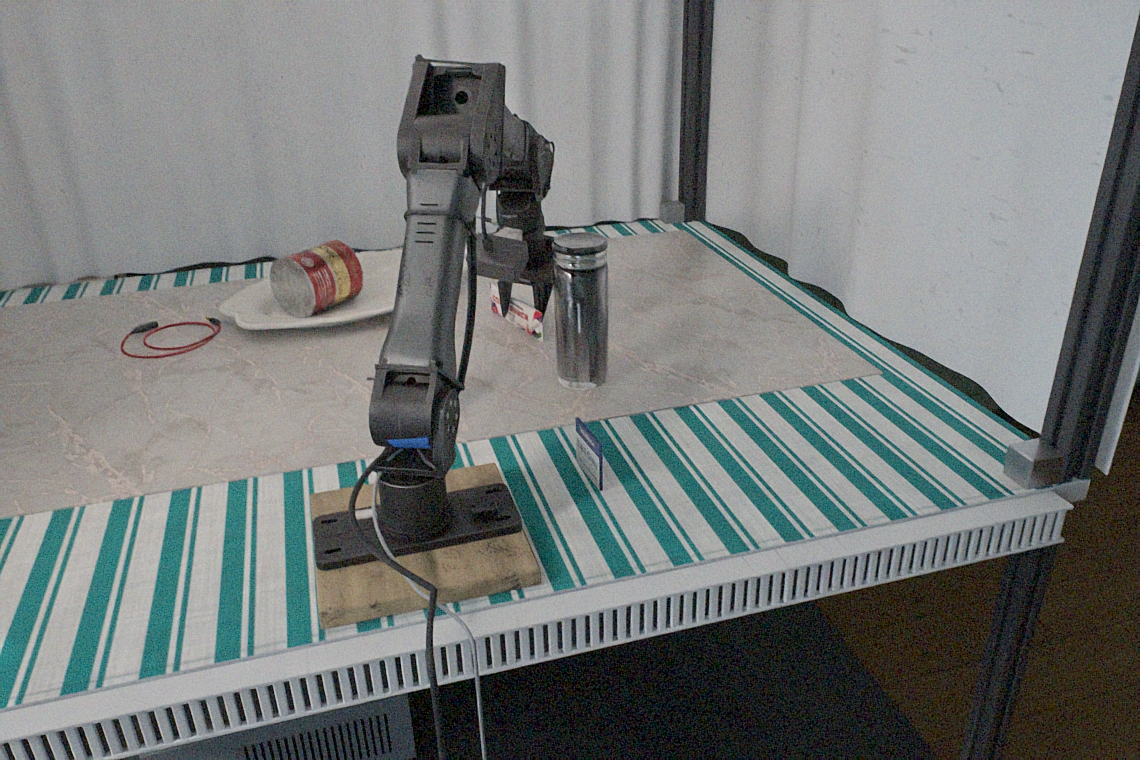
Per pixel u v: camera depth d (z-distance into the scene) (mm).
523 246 1142
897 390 1131
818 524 884
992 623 1064
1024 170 1014
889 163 1207
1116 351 877
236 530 896
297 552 862
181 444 1045
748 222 1674
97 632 769
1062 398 919
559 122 1700
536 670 1433
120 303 1451
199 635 763
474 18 1571
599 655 1459
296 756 1222
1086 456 929
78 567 849
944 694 1672
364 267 1520
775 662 1437
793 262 1484
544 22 1620
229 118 1530
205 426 1082
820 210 1411
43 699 702
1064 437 920
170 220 1572
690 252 1615
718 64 1651
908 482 946
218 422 1090
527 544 835
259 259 1699
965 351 1155
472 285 885
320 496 913
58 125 1464
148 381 1195
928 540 868
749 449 1012
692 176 1746
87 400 1149
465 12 1562
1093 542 2066
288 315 1372
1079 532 2101
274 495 950
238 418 1098
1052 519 909
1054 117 946
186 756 1171
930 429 1043
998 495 922
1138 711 1626
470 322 878
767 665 1432
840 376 1164
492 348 1265
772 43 1471
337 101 1571
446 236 841
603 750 1291
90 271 1577
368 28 1517
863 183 1267
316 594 807
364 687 749
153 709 698
